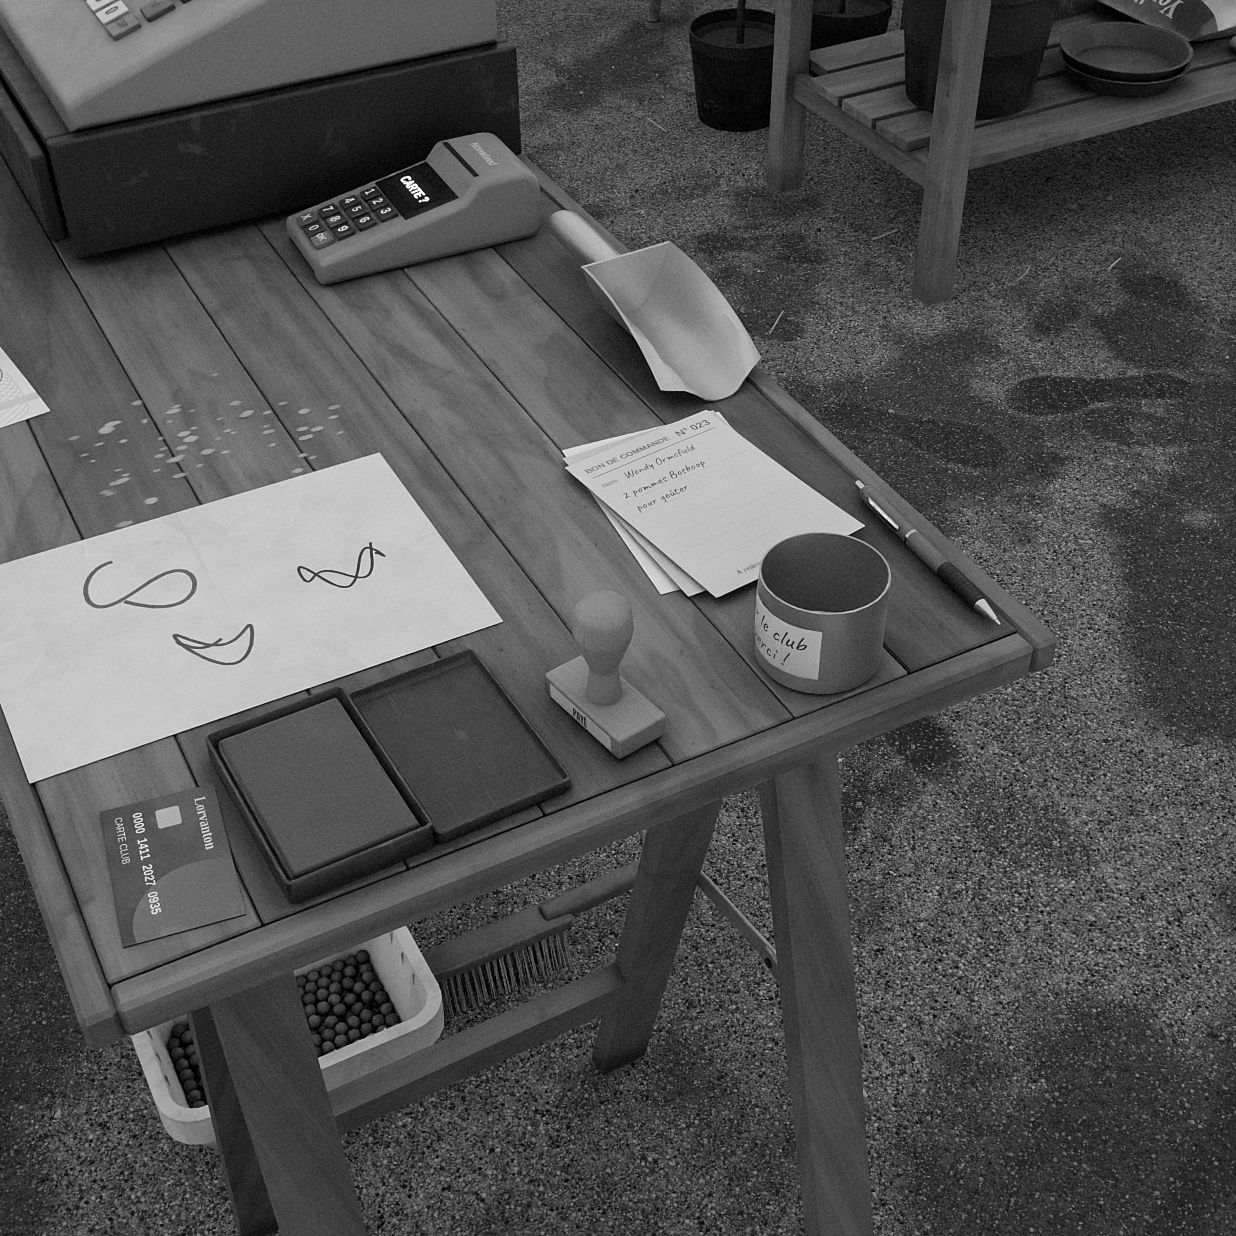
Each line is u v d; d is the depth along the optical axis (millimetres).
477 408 1058
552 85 3269
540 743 823
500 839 785
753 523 956
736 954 1679
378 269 1182
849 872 1758
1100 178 2948
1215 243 2768
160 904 757
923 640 888
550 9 3564
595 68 3329
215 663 878
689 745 831
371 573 933
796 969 1086
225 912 753
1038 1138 1519
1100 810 1820
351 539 957
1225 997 1634
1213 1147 1511
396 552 947
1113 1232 1450
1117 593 2095
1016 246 2767
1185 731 1910
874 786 1850
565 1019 1408
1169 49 2723
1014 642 886
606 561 941
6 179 1305
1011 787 1847
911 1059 1584
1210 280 2677
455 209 1182
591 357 1103
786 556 873
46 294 1171
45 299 1166
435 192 1194
